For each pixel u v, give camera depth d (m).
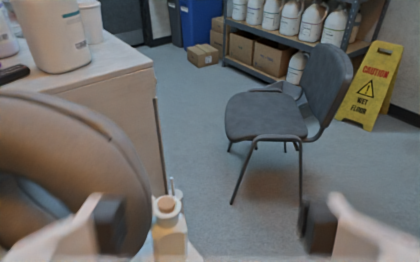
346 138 2.209
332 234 0.103
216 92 2.842
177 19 3.604
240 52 3.063
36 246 0.089
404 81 2.263
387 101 2.359
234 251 1.481
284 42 2.501
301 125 1.525
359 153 2.067
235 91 2.849
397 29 2.170
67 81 0.790
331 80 1.375
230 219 1.639
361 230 0.093
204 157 2.071
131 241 0.364
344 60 1.328
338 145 2.145
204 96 2.783
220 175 1.922
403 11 2.097
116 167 0.305
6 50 0.922
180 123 2.424
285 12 2.424
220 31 3.329
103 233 0.107
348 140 2.189
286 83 2.592
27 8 0.714
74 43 0.810
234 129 1.535
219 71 3.230
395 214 1.640
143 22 3.741
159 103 2.696
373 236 0.090
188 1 3.262
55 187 0.297
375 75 2.148
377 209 1.671
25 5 0.710
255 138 1.429
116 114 0.918
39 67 0.836
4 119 0.285
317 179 1.873
